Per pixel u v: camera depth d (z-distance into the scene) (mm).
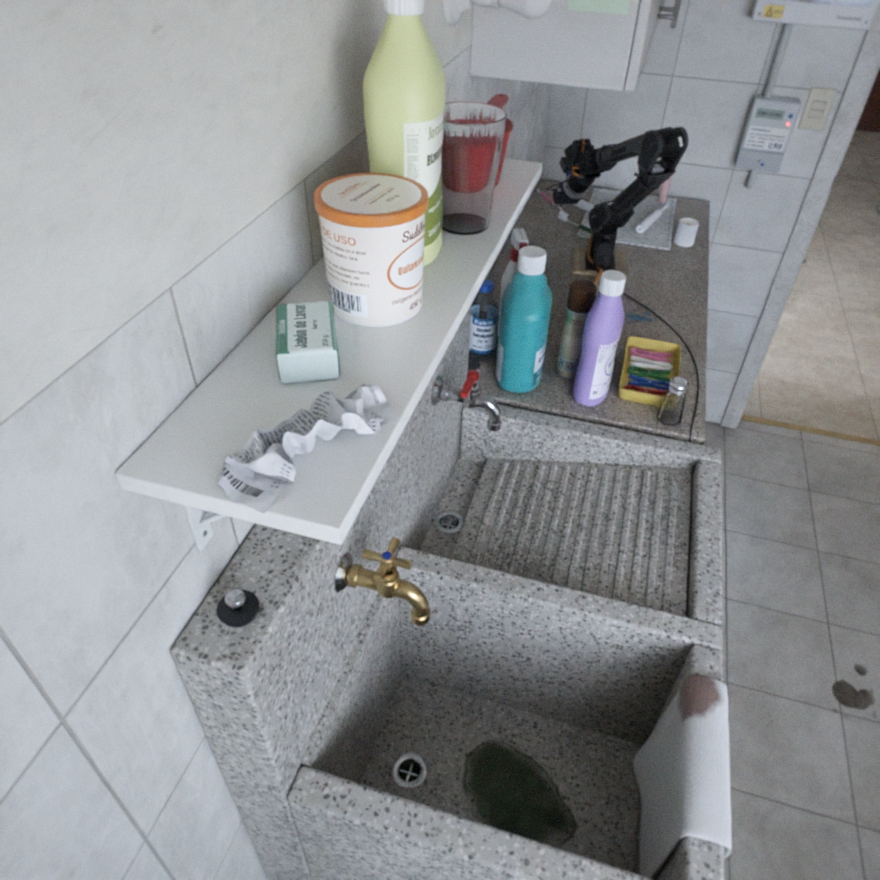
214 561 725
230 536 748
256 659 669
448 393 1144
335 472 545
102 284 486
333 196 657
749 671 1982
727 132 2156
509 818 1133
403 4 655
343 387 629
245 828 971
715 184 2261
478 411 1410
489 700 1287
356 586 860
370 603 1039
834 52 1953
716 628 1032
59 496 489
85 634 547
